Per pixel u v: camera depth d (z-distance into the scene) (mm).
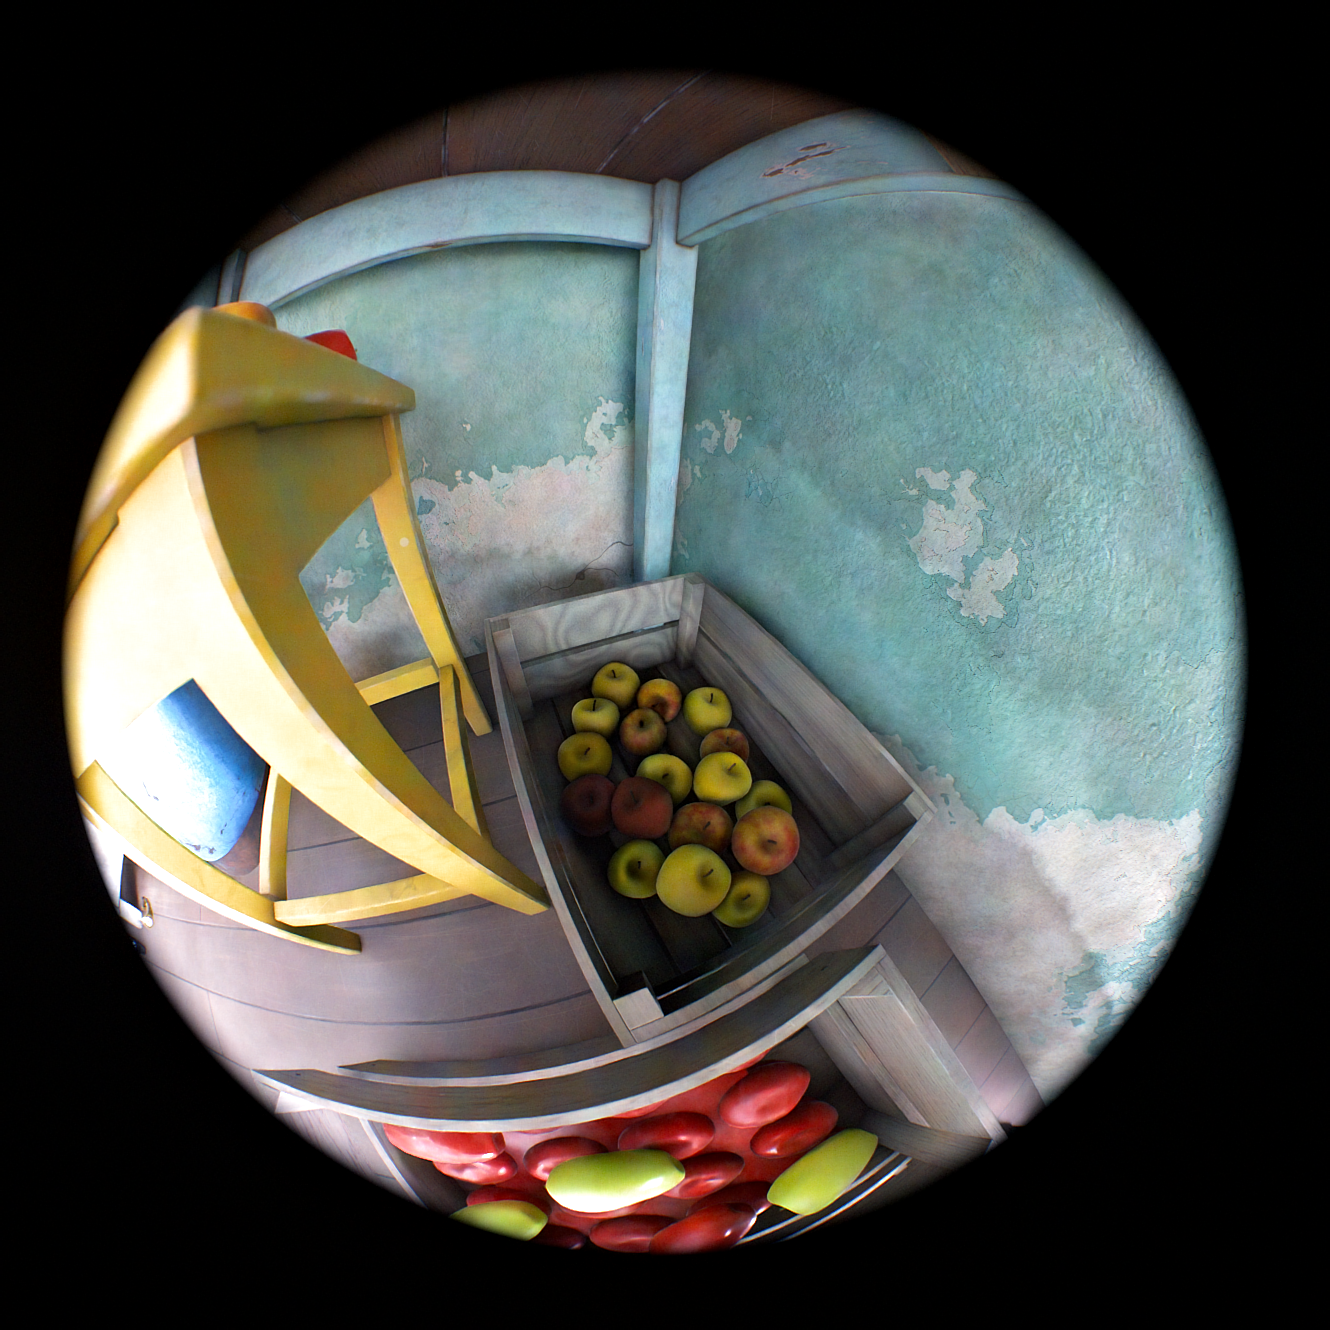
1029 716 158
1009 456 122
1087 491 72
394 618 447
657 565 498
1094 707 98
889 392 188
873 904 283
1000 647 178
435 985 192
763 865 260
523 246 182
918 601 245
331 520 96
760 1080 114
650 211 146
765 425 334
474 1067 113
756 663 405
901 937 243
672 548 632
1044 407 75
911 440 194
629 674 464
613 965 228
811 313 202
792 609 402
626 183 106
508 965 232
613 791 341
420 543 259
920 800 219
